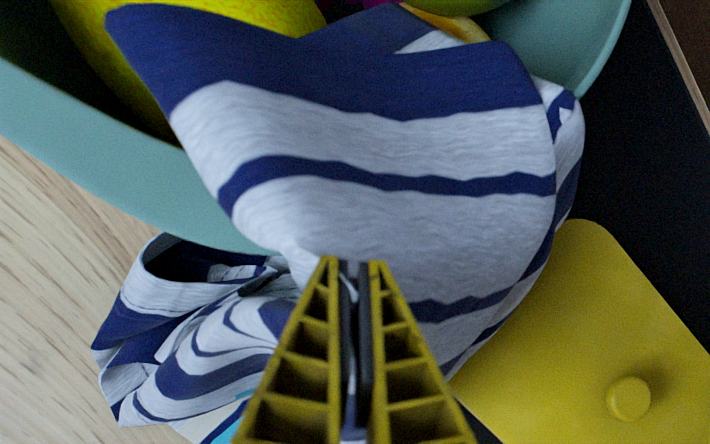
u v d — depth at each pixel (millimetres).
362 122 179
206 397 265
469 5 271
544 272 321
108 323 261
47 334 278
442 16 282
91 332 283
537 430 325
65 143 168
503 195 201
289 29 218
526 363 320
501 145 207
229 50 155
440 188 185
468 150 200
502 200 200
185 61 148
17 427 276
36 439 279
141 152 174
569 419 332
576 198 378
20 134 166
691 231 413
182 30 151
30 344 276
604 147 384
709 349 425
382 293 136
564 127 224
